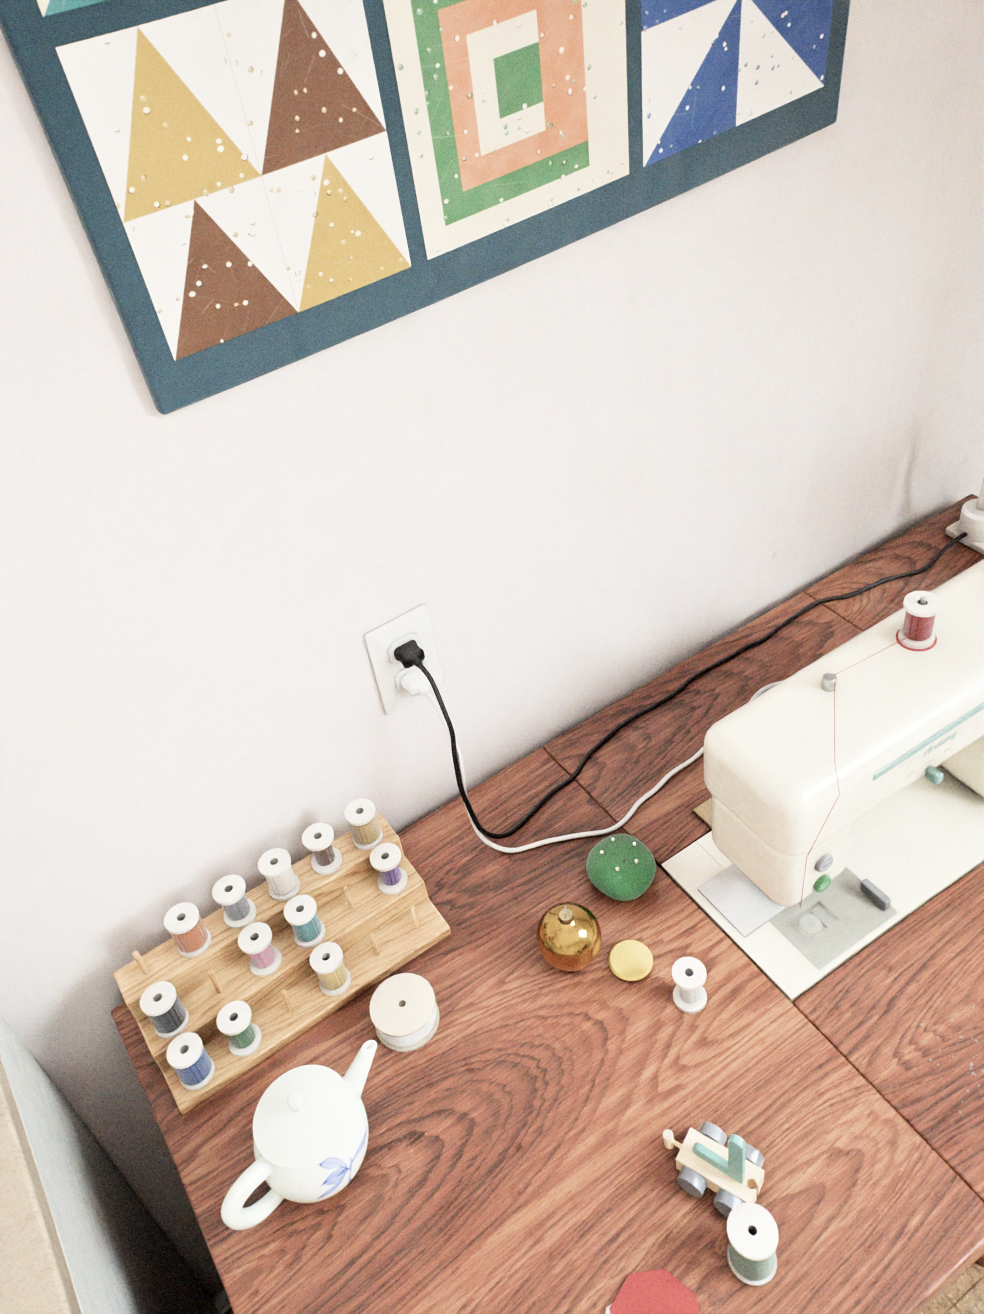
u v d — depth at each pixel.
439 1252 0.947
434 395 0.986
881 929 1.099
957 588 1.097
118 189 0.748
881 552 1.480
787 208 1.106
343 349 0.912
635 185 0.973
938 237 1.255
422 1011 1.060
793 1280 0.908
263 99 0.768
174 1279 1.309
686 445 1.205
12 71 0.700
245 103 0.763
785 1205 0.943
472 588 1.138
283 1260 0.959
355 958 1.128
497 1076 1.040
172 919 1.064
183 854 1.110
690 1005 1.060
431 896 1.182
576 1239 0.942
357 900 1.140
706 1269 0.918
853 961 1.081
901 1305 0.892
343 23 0.773
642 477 1.193
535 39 0.854
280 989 1.105
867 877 1.139
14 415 0.800
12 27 0.678
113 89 0.719
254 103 0.766
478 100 0.853
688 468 1.227
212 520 0.928
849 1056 1.019
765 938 1.104
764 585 1.428
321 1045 1.082
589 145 0.926
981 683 1.018
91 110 0.718
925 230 1.236
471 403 1.013
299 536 0.984
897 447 1.427
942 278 1.296
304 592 1.020
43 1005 1.114
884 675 1.028
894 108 1.117
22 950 1.062
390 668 1.125
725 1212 0.937
